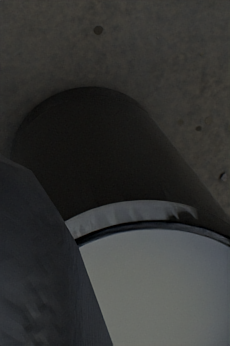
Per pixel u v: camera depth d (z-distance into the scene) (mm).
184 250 212
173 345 223
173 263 213
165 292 216
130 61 310
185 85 314
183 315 219
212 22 305
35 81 311
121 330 220
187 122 320
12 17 302
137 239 210
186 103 317
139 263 213
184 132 322
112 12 302
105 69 310
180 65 311
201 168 328
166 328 221
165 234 210
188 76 313
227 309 219
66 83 312
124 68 311
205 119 320
